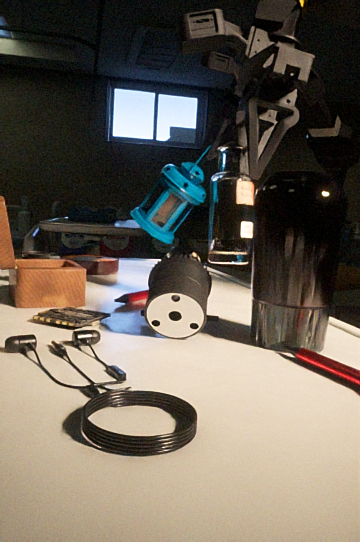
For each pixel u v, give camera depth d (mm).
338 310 1113
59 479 194
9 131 5239
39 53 4812
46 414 252
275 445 234
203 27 485
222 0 3238
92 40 4202
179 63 4594
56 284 499
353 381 320
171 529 168
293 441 240
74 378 306
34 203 5406
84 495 185
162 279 398
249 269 2070
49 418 248
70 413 255
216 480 201
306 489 198
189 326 401
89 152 5436
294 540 167
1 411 253
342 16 504
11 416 248
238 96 814
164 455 218
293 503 188
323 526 175
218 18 483
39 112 5268
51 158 5367
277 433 247
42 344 373
